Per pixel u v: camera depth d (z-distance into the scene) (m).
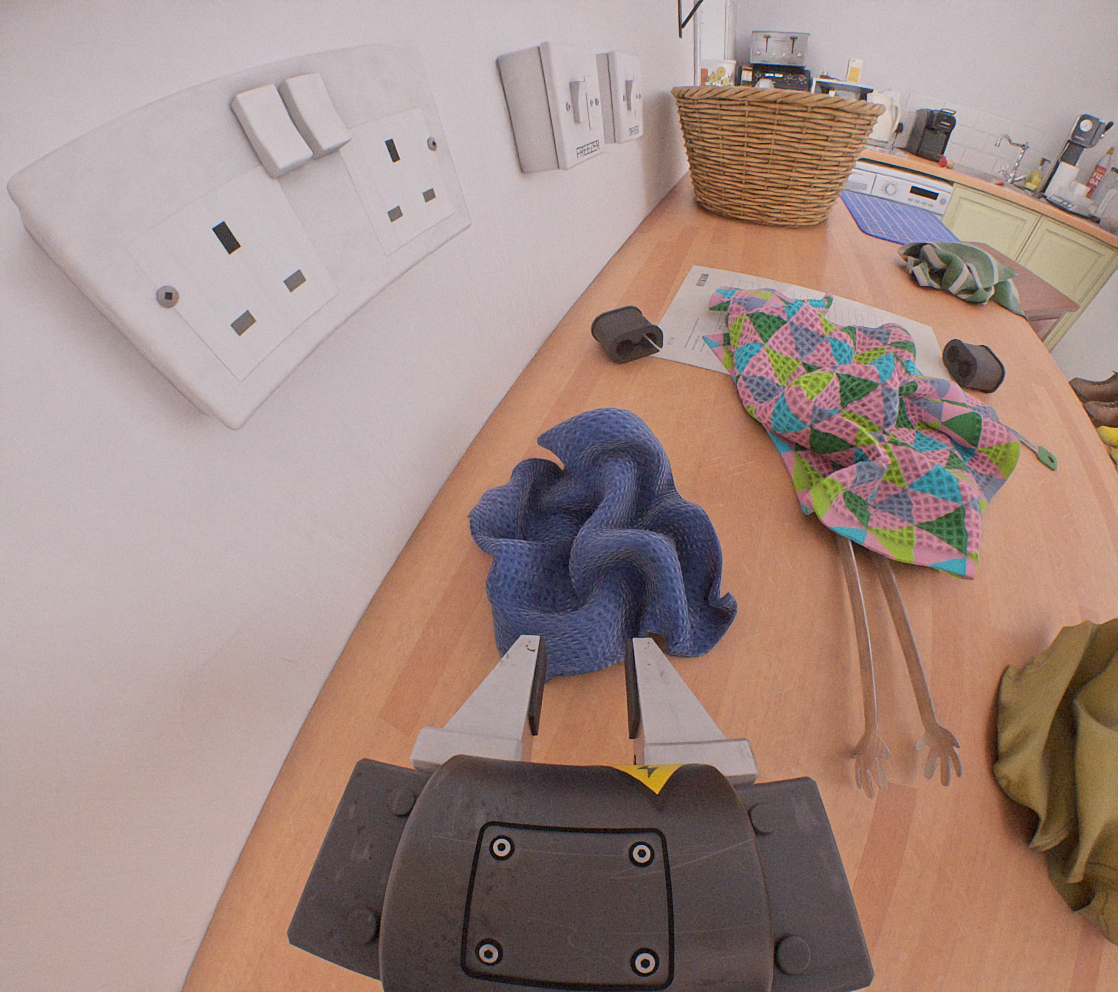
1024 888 0.060
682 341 0.299
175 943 0.085
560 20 0.169
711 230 0.441
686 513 0.173
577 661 0.154
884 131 0.878
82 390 0.063
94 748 0.072
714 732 0.085
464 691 0.179
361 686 0.188
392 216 0.110
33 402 0.050
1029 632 0.122
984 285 0.270
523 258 0.258
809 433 0.193
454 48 0.122
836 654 0.153
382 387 0.183
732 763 0.073
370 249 0.108
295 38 0.066
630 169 0.389
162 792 0.097
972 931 0.061
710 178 0.424
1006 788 0.087
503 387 0.294
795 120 0.278
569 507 0.214
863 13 0.680
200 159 0.050
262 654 0.149
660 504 0.194
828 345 0.225
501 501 0.205
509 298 0.261
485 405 0.279
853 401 0.192
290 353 0.097
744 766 0.072
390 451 0.203
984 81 0.604
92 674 0.074
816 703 0.144
